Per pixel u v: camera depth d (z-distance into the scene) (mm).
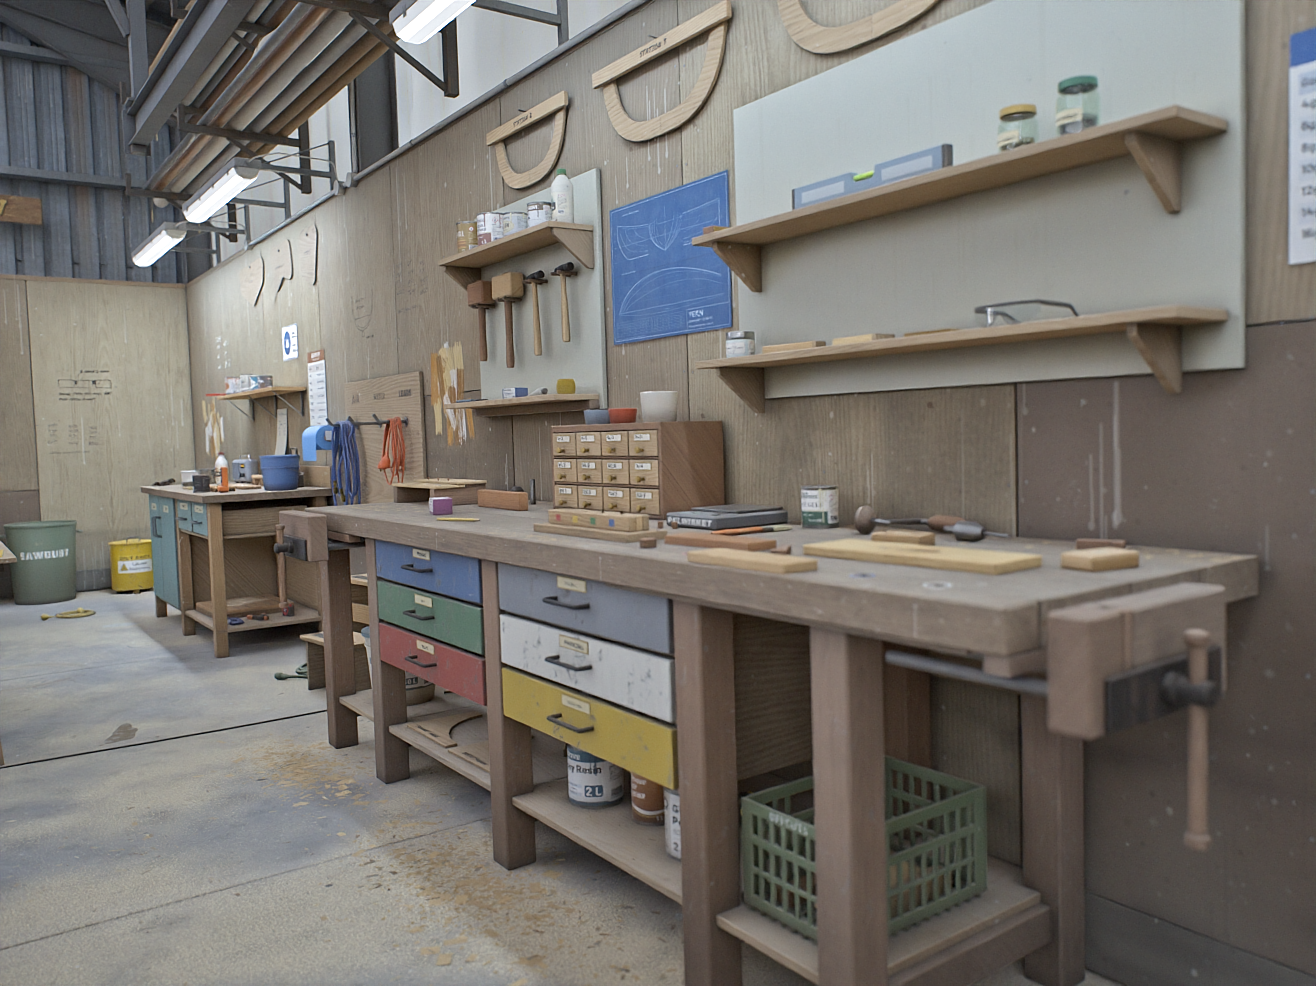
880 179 2182
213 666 5203
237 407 6868
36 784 3451
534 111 3608
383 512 3397
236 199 6142
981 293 2167
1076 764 2012
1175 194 1804
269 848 2847
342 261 5376
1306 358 1689
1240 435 1780
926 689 2322
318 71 4825
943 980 1819
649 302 3167
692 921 2004
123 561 7808
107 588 8202
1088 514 2020
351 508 3644
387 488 4982
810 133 2546
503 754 2636
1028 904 2007
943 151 2046
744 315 2785
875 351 2254
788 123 2606
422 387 4608
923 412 2336
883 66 2347
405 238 4686
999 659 1352
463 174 4168
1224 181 1757
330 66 4856
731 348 2655
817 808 1700
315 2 3965
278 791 3310
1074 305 1996
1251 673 1787
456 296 4285
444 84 4282
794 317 2628
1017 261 2093
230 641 5848
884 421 2432
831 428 2574
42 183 8022
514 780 2655
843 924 1665
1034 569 1659
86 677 5040
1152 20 1842
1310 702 1713
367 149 5219
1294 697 1733
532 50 4138
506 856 2651
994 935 1906
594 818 2489
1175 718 1901
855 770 1644
